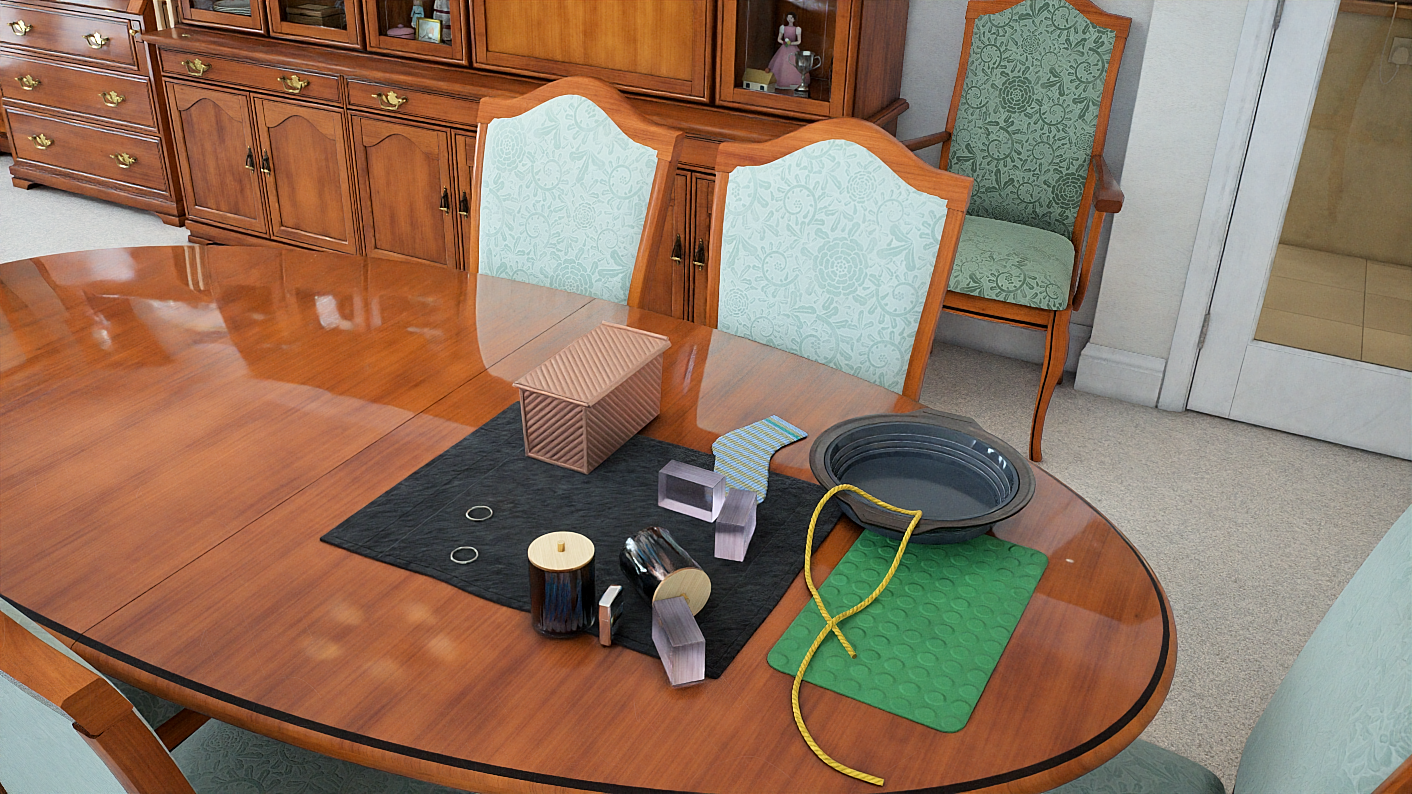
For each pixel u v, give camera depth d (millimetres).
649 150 2160
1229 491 3015
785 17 3473
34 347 1861
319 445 1626
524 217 2280
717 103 3255
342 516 1478
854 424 1618
